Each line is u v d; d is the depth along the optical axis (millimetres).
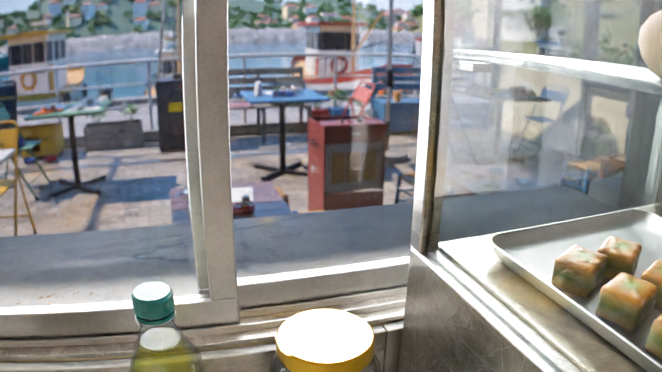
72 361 447
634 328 309
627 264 377
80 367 439
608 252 391
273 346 506
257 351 496
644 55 259
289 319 429
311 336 405
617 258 384
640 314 309
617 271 385
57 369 431
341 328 417
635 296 312
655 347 278
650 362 256
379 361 548
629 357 285
